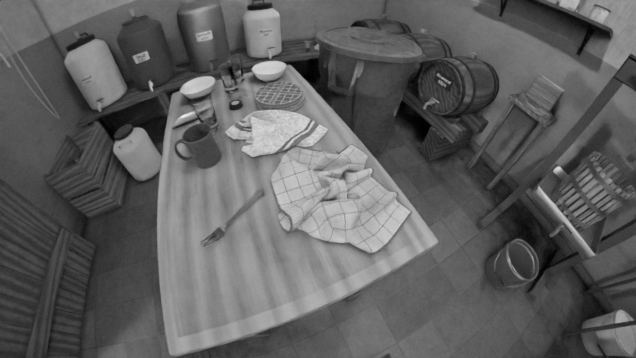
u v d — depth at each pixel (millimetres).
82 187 1051
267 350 864
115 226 1228
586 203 653
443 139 1504
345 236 414
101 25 1165
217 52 1546
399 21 2081
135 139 1297
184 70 1692
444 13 1541
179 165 553
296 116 649
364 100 1248
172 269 371
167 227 431
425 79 1438
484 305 958
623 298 624
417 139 1885
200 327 308
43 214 716
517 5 946
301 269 390
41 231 682
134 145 1285
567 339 707
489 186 1495
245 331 312
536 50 974
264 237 430
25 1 634
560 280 967
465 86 1160
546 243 1169
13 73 642
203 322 315
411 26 1965
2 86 572
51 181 883
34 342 437
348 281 376
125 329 820
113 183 1293
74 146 1191
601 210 591
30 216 628
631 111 534
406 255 407
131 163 1333
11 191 535
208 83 814
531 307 895
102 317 830
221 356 823
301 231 442
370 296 1048
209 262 389
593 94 719
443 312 964
